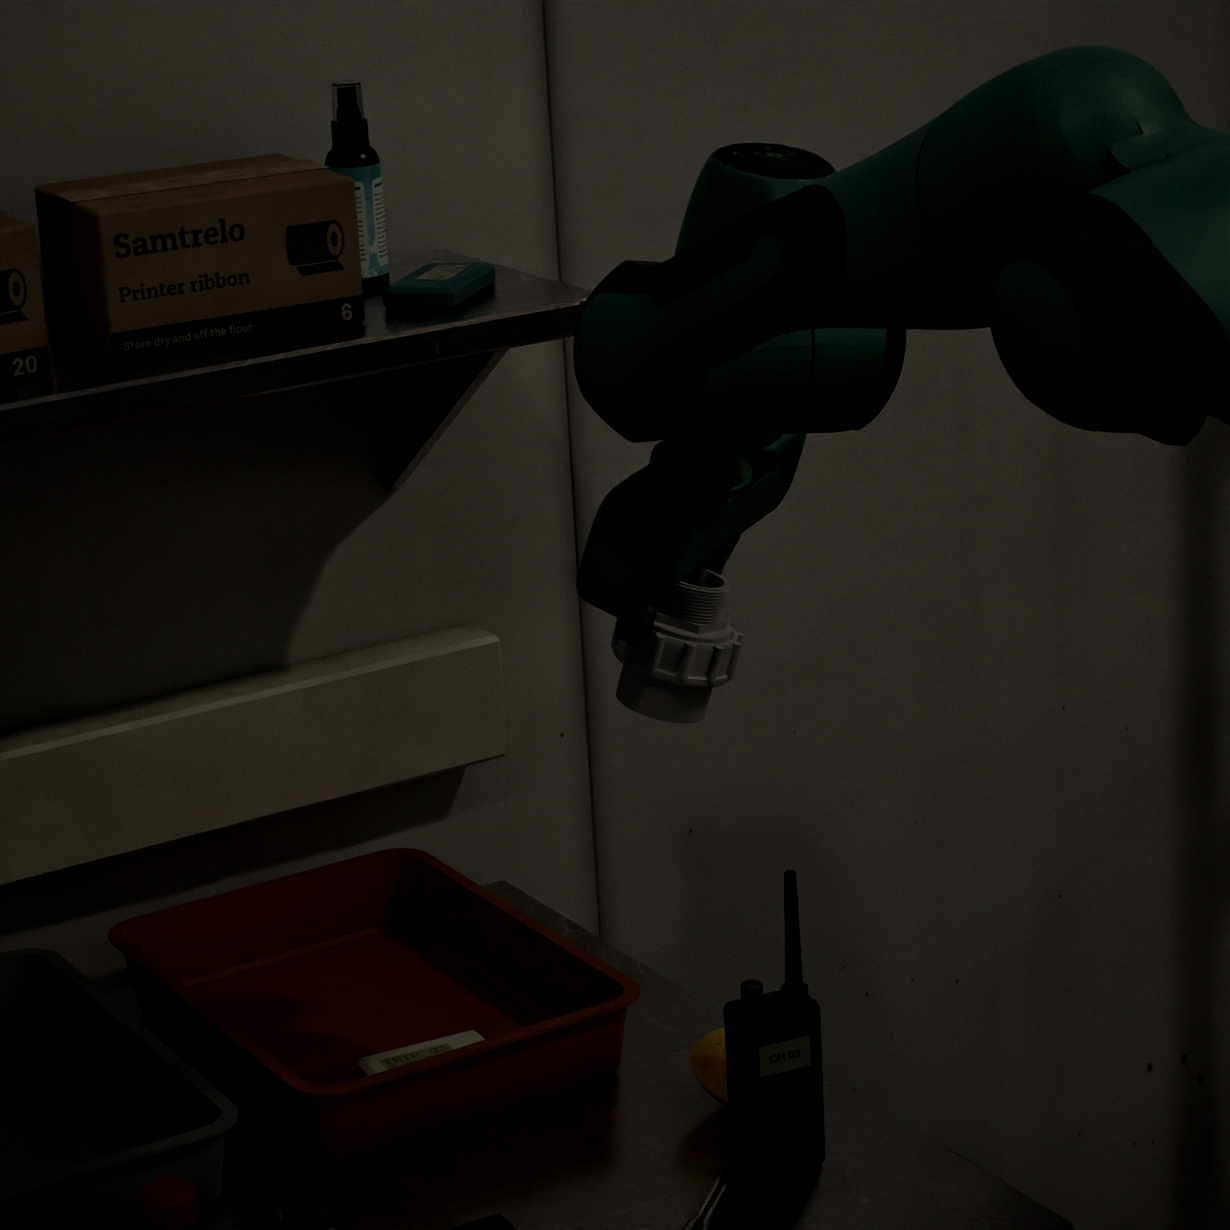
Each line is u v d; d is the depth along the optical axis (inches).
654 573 71.52
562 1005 84.23
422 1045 82.13
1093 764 108.65
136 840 86.87
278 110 85.94
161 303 77.54
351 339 78.48
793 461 75.65
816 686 101.13
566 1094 80.60
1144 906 111.74
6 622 85.29
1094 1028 111.88
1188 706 110.48
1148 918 112.00
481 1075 78.88
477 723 92.05
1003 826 107.07
